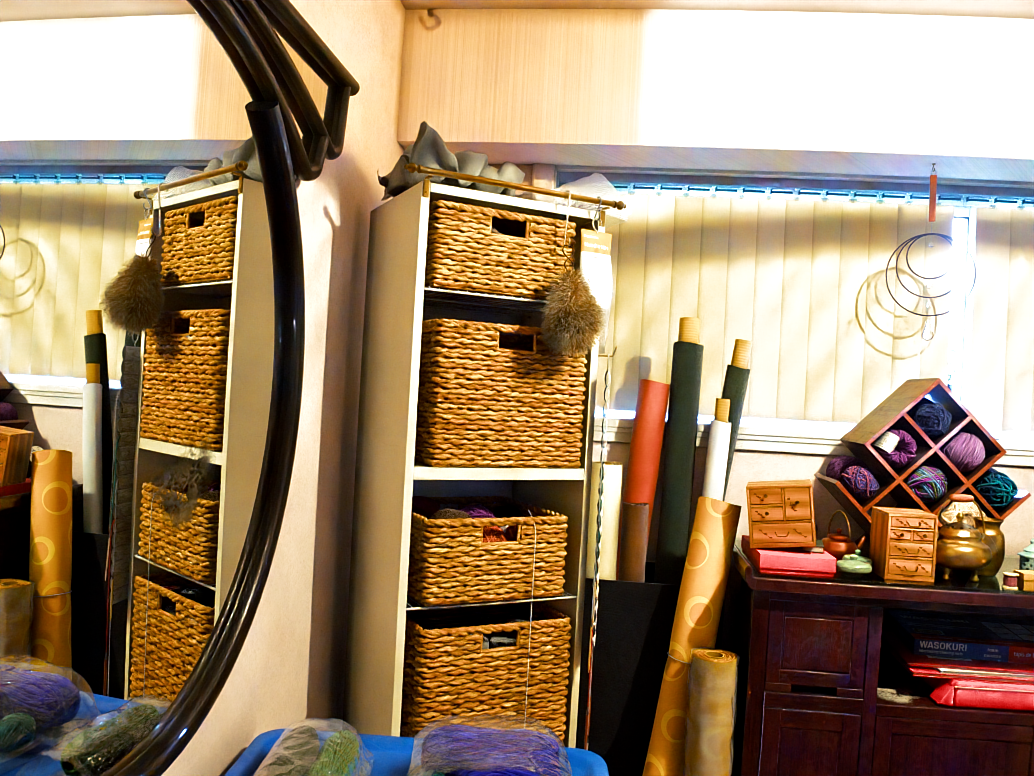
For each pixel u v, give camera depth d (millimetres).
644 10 2031
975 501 1802
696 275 2240
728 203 2232
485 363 1627
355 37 1743
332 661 1819
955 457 1778
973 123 1929
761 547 1684
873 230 2191
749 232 2228
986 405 2146
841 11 1966
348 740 1261
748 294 2224
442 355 1592
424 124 1621
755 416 2221
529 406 1680
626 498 2023
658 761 1689
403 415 1585
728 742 1630
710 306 2240
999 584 1639
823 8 1958
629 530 1866
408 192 1634
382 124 1974
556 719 1722
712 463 1948
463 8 2084
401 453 1584
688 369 2020
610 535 1866
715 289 2238
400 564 1559
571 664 1745
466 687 1624
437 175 1557
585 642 1854
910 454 1790
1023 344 2135
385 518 1650
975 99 1929
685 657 1716
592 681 1853
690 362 2022
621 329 2270
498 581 1645
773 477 2070
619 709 1844
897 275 2037
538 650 1702
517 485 2015
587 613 1855
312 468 1642
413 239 1590
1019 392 2135
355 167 1798
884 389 2175
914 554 1613
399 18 2059
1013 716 1568
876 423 1863
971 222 2220
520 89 2066
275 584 1484
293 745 1214
